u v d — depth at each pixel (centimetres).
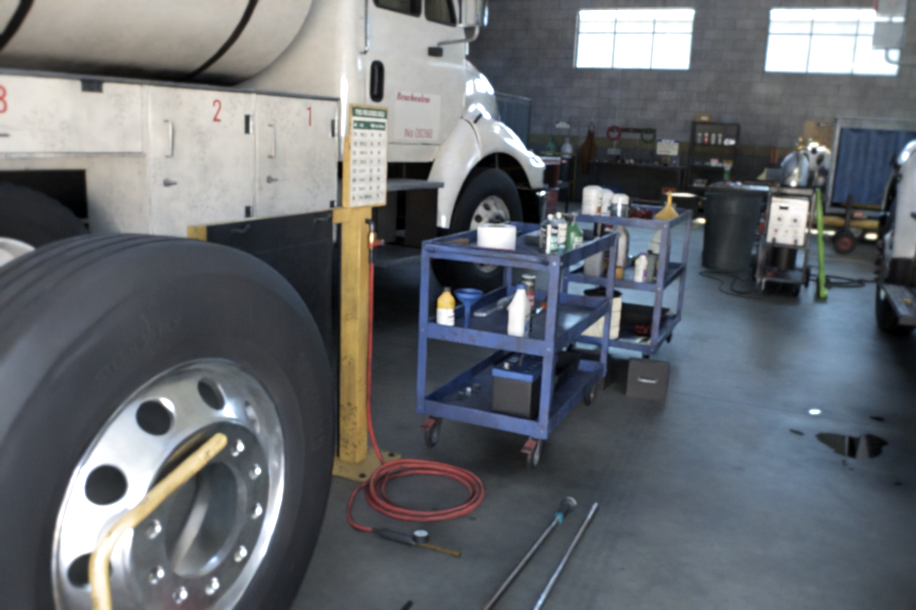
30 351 107.8
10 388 105.1
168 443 131.5
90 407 116.7
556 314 279.7
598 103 1582.5
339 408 293.9
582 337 431.0
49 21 320.8
